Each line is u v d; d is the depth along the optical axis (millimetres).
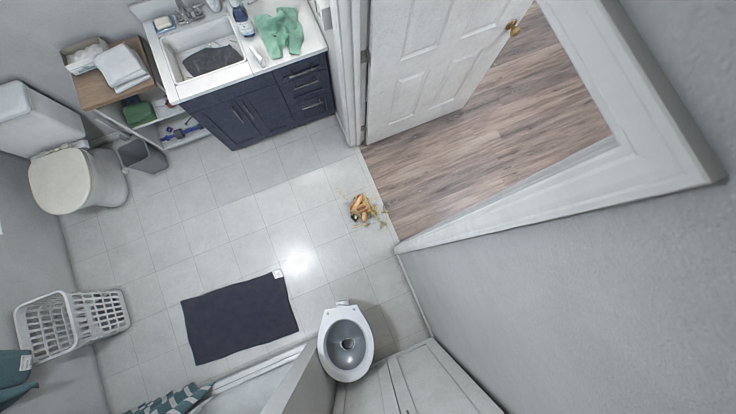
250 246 2295
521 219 483
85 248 2266
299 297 2241
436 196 2392
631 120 264
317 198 2368
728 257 248
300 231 2322
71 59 1619
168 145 2291
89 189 1904
